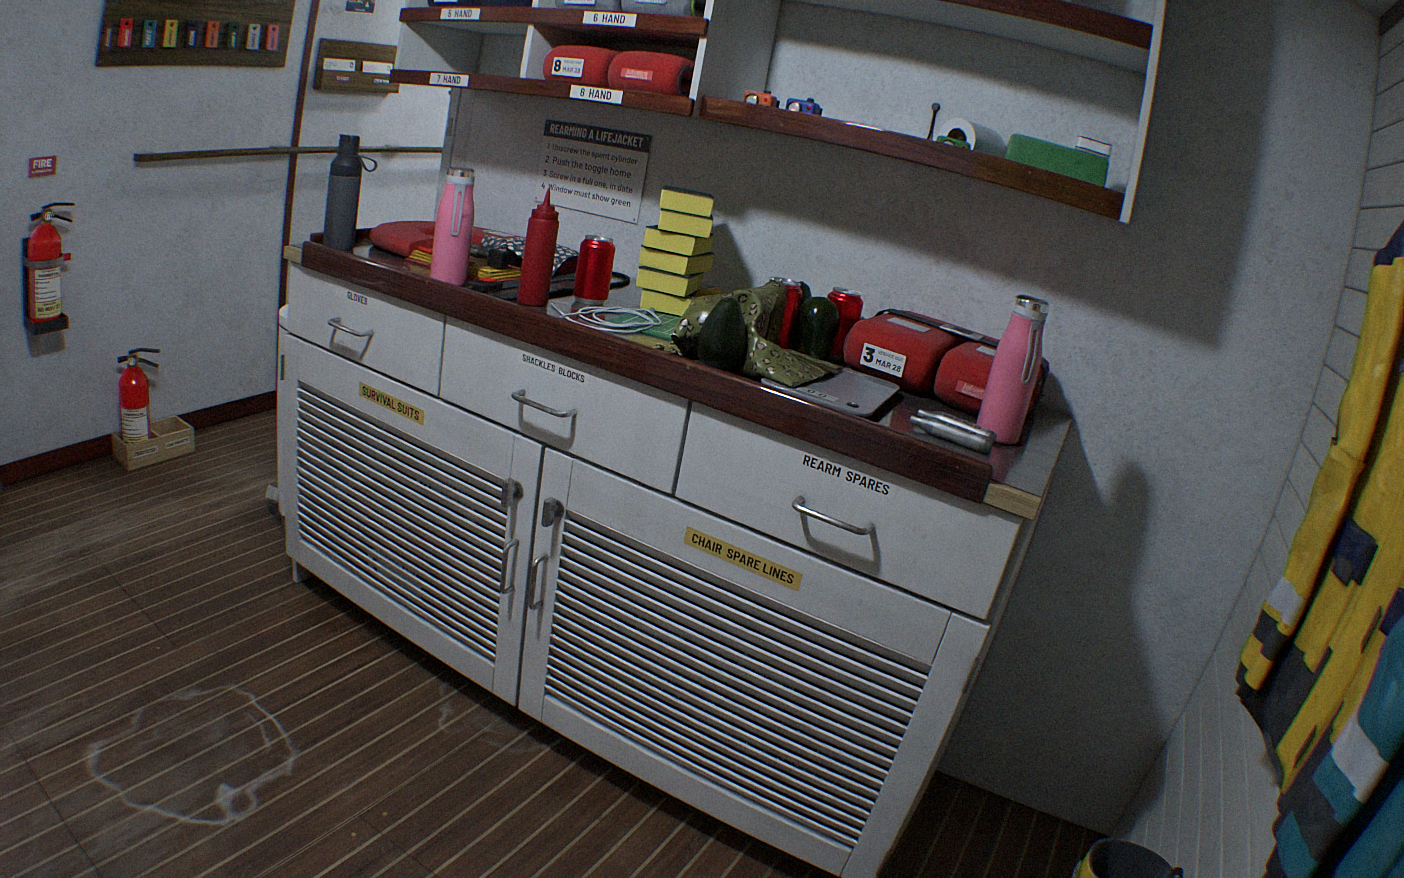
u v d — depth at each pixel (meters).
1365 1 0.930
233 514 2.250
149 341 2.421
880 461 1.130
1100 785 1.569
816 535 1.219
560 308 1.515
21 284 1.919
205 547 2.059
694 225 1.528
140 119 2.103
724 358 1.269
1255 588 1.253
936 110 1.464
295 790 1.384
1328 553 0.688
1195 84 1.200
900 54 1.475
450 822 1.416
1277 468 1.270
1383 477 0.604
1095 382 1.434
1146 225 1.318
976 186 1.468
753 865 1.446
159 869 1.100
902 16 1.438
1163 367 1.359
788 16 1.566
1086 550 1.505
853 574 1.204
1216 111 1.192
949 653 1.150
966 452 1.156
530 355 1.414
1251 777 0.887
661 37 1.552
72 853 1.045
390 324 1.580
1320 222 1.132
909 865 1.480
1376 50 0.974
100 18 1.824
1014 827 1.601
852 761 1.276
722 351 1.264
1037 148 1.206
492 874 1.321
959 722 1.719
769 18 1.547
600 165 1.864
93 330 2.209
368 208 3.095
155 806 1.226
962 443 1.171
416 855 1.320
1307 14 1.035
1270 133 1.145
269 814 1.309
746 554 1.286
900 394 1.374
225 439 2.684
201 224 2.459
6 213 1.795
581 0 1.500
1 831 1.006
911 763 1.217
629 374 1.305
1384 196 0.939
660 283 1.568
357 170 1.664
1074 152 1.180
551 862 1.377
